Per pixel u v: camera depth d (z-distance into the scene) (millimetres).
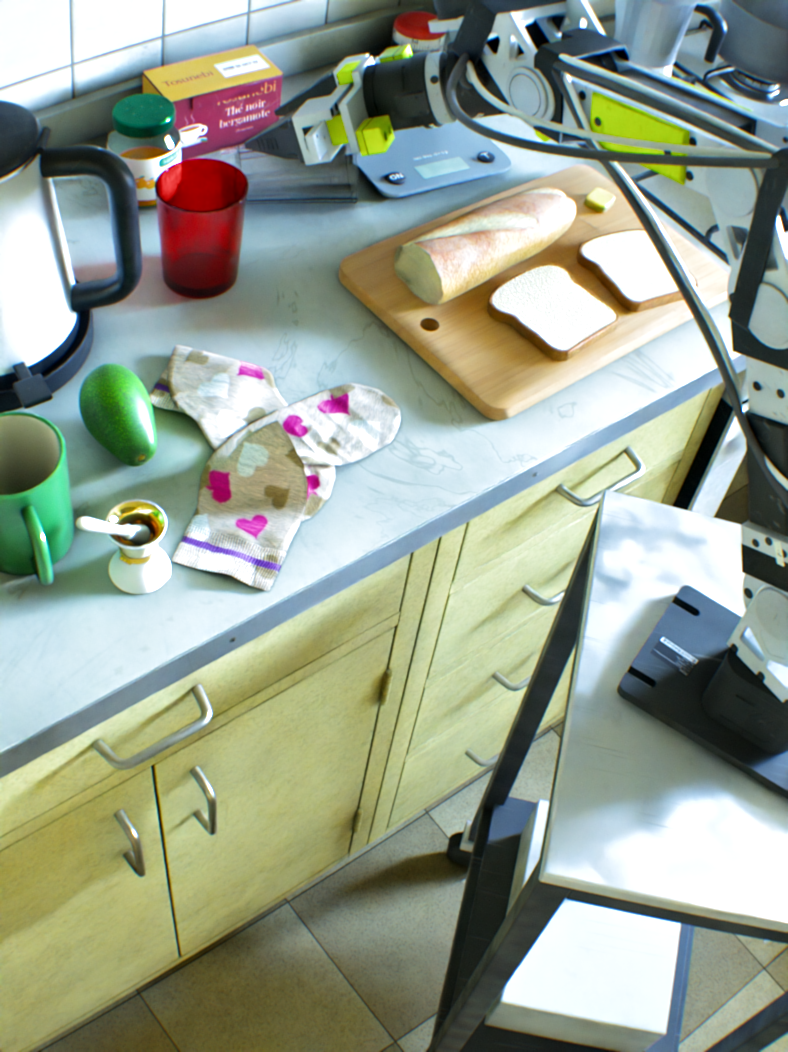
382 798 1515
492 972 1049
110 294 974
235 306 1078
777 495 797
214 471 943
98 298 976
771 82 1469
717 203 716
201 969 1577
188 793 1128
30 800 941
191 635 868
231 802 1211
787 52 1429
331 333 1072
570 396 1062
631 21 1289
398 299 1086
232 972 1581
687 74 1491
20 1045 1350
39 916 1113
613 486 1174
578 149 673
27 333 938
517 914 935
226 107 1181
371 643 1149
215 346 1045
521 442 1021
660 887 863
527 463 1008
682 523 1077
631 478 1185
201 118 1174
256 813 1277
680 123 723
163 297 1075
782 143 730
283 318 1076
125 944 1317
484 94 766
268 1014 1552
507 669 1463
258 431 924
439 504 969
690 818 901
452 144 1242
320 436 991
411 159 1216
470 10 810
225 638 881
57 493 834
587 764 919
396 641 1184
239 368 1015
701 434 1322
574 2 822
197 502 941
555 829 883
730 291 755
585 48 783
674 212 1279
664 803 906
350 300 1101
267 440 917
